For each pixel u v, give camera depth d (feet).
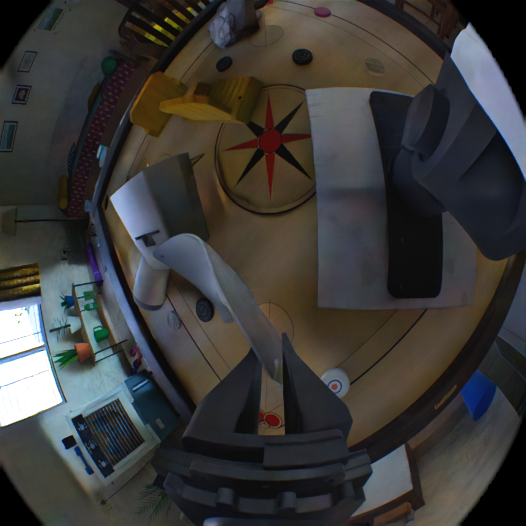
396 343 0.537
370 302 0.534
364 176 0.507
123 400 3.558
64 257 5.022
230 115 0.623
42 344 2.954
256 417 0.302
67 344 3.720
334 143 0.535
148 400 3.899
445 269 0.395
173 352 1.013
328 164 0.554
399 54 0.347
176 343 0.991
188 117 0.723
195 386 0.968
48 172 4.163
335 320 0.639
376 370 0.574
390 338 0.549
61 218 5.621
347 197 0.540
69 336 3.930
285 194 0.679
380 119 0.424
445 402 0.360
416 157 0.215
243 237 0.764
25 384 1.650
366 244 0.528
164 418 3.879
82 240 6.326
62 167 4.796
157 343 1.075
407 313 0.516
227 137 0.757
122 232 1.166
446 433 1.296
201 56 0.785
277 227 0.704
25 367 1.928
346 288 0.567
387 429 0.514
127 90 3.856
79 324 4.114
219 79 0.720
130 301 1.105
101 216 1.275
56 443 1.536
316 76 0.561
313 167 0.626
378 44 0.385
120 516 1.455
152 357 1.024
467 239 0.332
